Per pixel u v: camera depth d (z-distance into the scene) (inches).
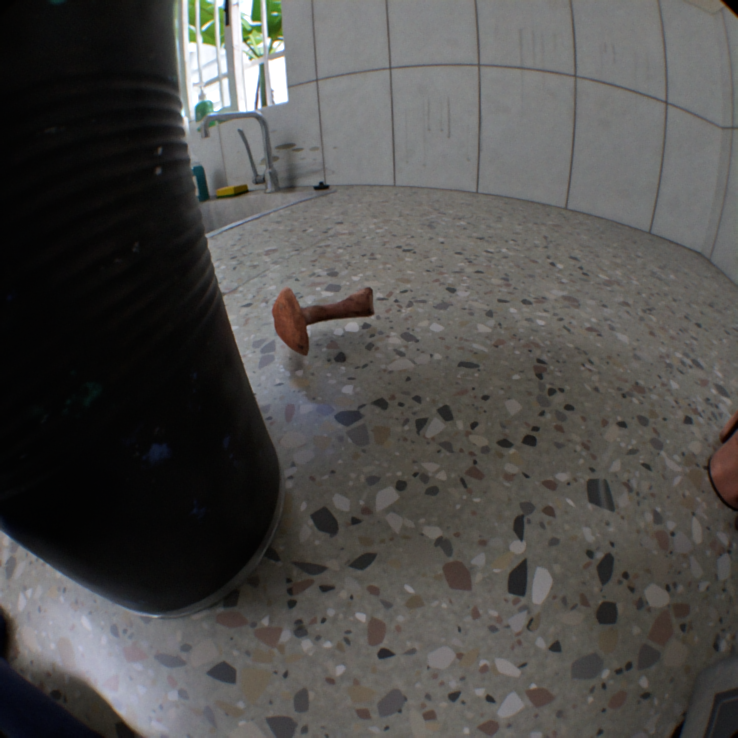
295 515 4.21
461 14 14.75
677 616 2.18
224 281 11.01
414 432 5.30
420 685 2.42
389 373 6.49
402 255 11.81
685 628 1.99
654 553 3.04
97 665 2.07
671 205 16.52
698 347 6.75
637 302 8.88
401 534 3.95
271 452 4.23
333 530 4.03
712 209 14.08
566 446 4.79
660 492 3.76
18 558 2.89
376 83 21.99
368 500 4.37
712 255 14.96
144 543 2.11
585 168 19.10
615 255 12.91
